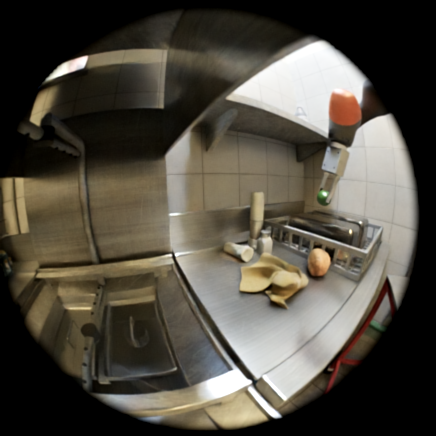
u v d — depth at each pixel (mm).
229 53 121
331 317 247
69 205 456
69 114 431
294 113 908
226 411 136
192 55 213
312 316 270
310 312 284
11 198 355
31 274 361
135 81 517
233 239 764
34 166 353
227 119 518
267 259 520
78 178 433
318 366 138
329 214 672
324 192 463
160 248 630
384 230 509
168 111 434
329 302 296
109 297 512
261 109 474
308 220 594
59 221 445
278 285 336
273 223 695
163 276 615
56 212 435
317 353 165
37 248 406
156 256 629
